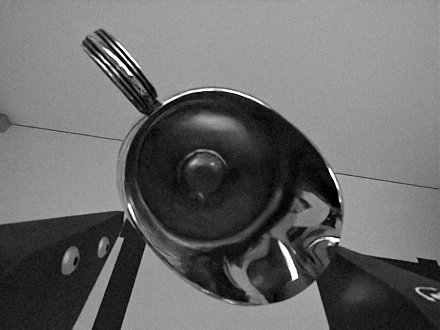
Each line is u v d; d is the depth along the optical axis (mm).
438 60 418
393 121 501
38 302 54
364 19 388
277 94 484
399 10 376
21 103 547
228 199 173
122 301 392
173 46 440
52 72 491
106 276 412
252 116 107
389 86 455
